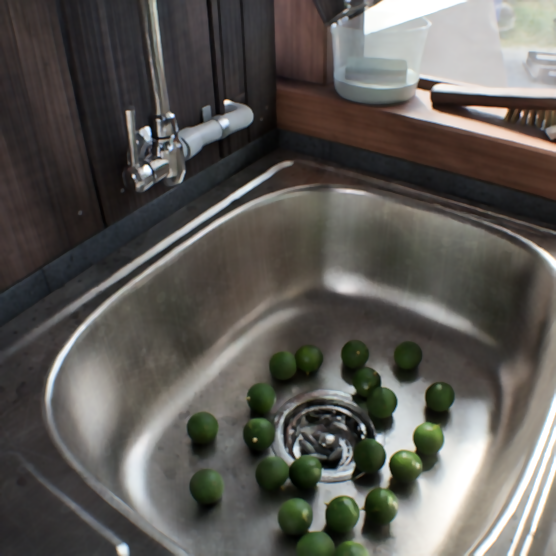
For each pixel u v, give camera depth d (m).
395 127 0.584
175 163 0.483
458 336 0.590
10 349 0.400
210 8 0.514
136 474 0.470
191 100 0.536
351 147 0.637
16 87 0.377
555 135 0.515
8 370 0.386
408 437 0.505
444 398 0.509
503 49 3.818
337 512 0.418
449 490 0.456
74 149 0.441
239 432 0.515
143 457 0.486
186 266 0.521
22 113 0.389
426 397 0.520
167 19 0.473
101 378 0.452
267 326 0.626
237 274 0.591
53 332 0.419
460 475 0.467
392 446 0.498
